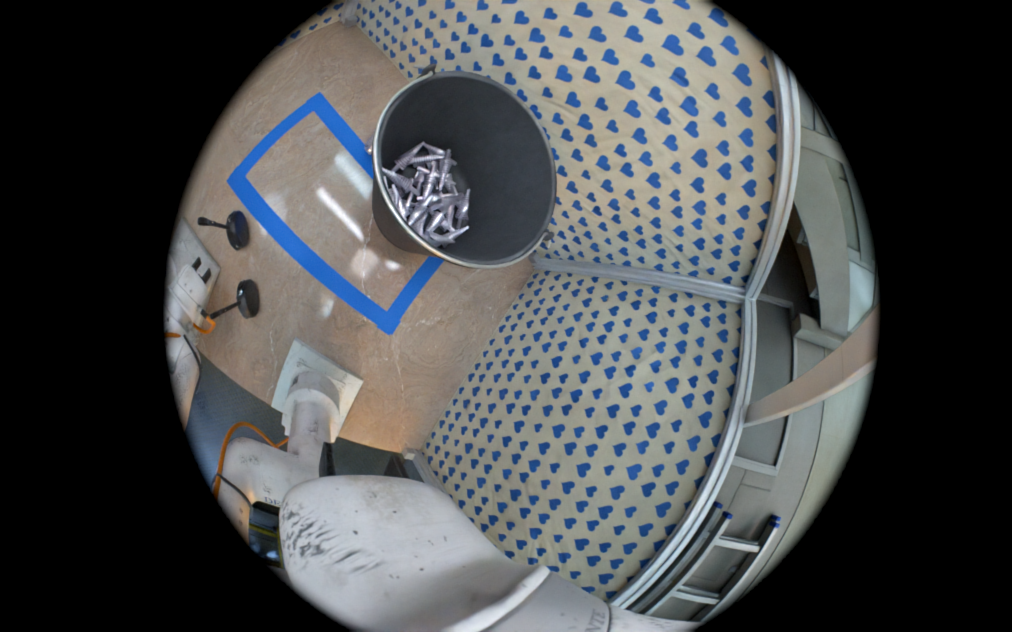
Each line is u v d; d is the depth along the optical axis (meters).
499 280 0.615
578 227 0.475
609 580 0.124
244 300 0.119
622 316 0.449
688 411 0.262
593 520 0.228
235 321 0.121
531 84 0.210
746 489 0.253
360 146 0.248
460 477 0.398
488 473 0.378
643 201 0.312
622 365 0.386
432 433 0.523
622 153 0.256
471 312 0.566
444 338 0.518
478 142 0.324
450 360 0.544
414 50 0.157
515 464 0.368
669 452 0.241
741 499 0.241
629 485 0.243
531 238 0.312
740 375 0.213
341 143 0.215
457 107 0.220
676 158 0.203
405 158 0.293
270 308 0.191
